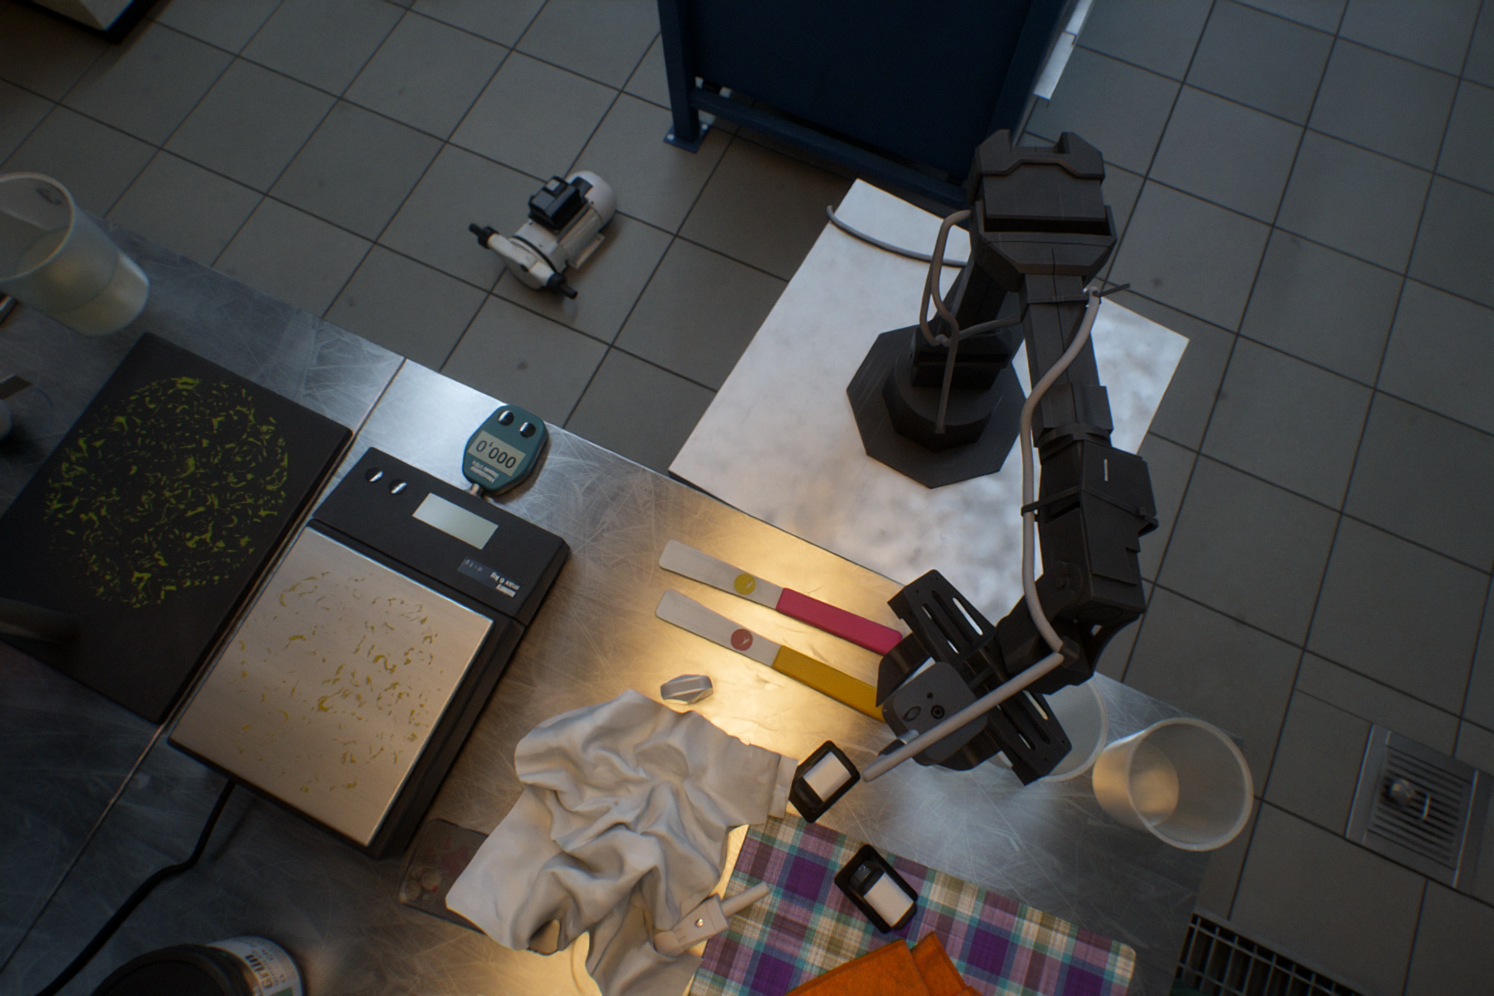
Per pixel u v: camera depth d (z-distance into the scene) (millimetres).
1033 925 784
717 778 816
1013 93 1578
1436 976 1569
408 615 804
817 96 1876
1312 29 2253
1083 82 2199
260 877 799
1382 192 2096
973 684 552
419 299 2005
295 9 2276
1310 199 2089
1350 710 1715
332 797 754
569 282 2018
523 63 2219
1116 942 780
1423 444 1891
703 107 2004
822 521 1067
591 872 759
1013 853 806
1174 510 1845
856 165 1949
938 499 1076
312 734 770
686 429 1904
